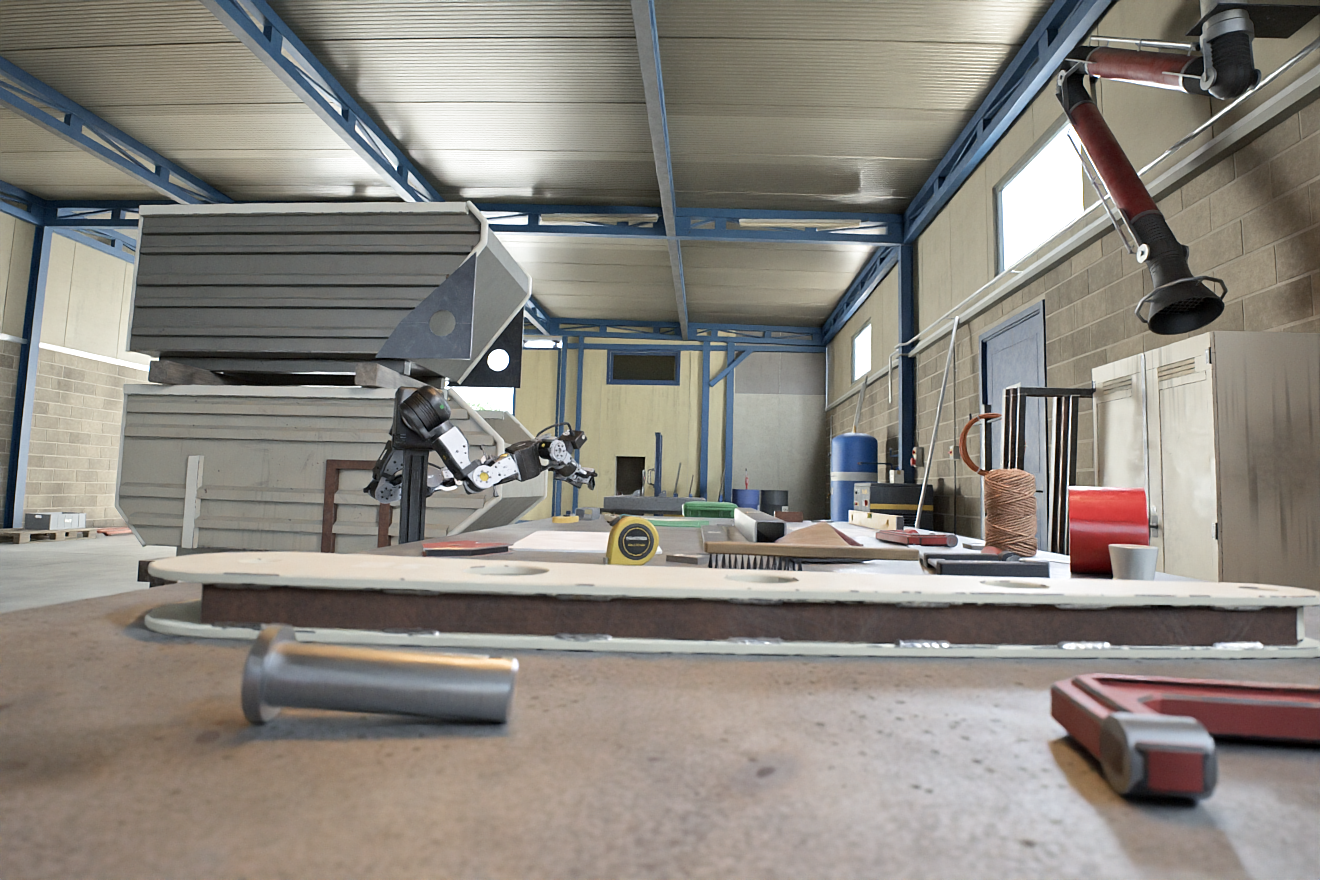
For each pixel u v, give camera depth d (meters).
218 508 3.820
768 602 0.483
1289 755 0.298
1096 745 0.278
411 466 1.827
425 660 0.321
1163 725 0.254
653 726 0.328
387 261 3.904
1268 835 0.225
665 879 0.198
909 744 0.311
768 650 0.479
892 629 0.486
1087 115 4.021
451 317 4.136
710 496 15.258
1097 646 0.486
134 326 3.930
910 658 0.478
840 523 2.630
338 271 3.914
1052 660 0.478
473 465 1.712
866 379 11.009
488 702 0.316
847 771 0.280
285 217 3.960
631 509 8.759
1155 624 0.491
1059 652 0.484
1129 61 3.542
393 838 0.215
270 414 3.811
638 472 16.368
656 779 0.268
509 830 0.223
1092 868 0.206
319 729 0.308
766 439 15.279
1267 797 0.255
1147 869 0.205
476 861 0.204
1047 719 0.349
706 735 0.318
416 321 3.814
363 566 0.532
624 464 16.407
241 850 0.203
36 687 0.344
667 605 0.483
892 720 0.345
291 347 3.891
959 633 0.487
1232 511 2.700
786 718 0.345
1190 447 2.880
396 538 3.733
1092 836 0.226
